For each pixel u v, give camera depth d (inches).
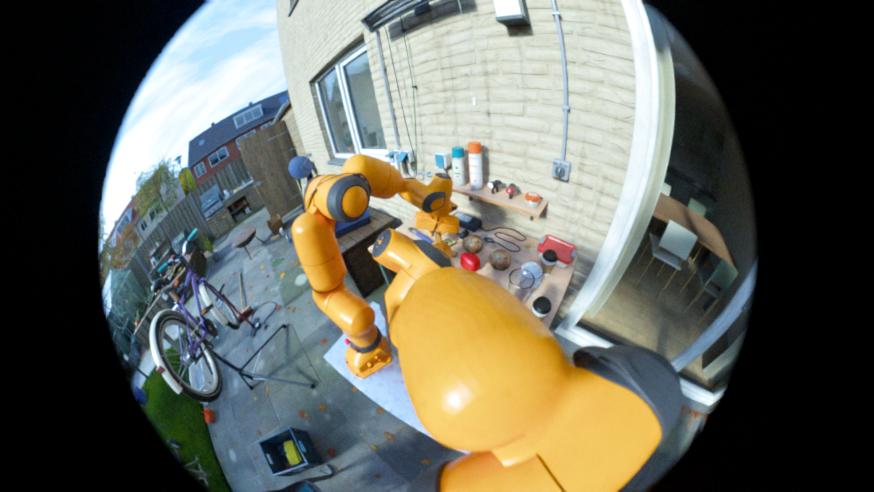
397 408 23.33
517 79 23.60
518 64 21.63
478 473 2.57
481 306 4.29
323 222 17.13
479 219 43.13
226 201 157.45
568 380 3.06
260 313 74.17
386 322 12.90
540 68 19.85
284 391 46.57
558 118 23.36
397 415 22.47
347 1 26.24
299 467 22.63
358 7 27.07
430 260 15.19
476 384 2.80
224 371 47.87
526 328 3.47
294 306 76.36
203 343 23.38
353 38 36.29
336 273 19.11
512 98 26.46
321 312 72.89
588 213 28.05
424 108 39.68
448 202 33.21
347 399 46.40
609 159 20.81
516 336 3.27
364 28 32.10
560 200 31.13
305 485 16.64
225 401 36.97
